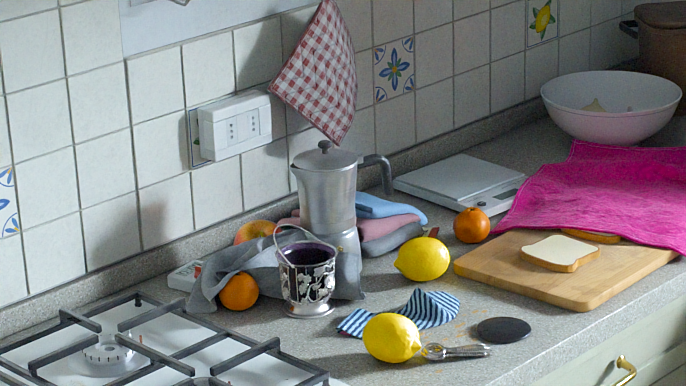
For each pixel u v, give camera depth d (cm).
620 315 223.2
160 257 238.1
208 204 243.8
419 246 230.7
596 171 268.7
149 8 227.2
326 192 229.3
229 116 237.4
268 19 243.8
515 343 213.9
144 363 210.5
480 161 273.1
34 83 214.7
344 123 251.6
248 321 223.0
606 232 240.2
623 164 268.2
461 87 281.8
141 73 227.8
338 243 232.6
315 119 247.1
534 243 237.8
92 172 225.7
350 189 231.0
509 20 287.1
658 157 275.2
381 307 225.8
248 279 225.5
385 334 206.6
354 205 233.9
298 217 252.1
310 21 242.2
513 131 294.2
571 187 265.3
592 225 242.4
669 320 241.4
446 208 259.9
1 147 213.3
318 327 220.5
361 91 262.9
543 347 212.6
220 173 244.0
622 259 234.1
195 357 212.2
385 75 266.3
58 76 217.3
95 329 212.6
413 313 222.9
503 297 227.5
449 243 246.4
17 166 216.0
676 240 238.7
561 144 286.8
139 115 229.5
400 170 273.9
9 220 217.2
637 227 241.8
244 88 243.9
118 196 230.8
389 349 206.6
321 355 212.6
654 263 233.4
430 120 277.8
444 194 259.4
